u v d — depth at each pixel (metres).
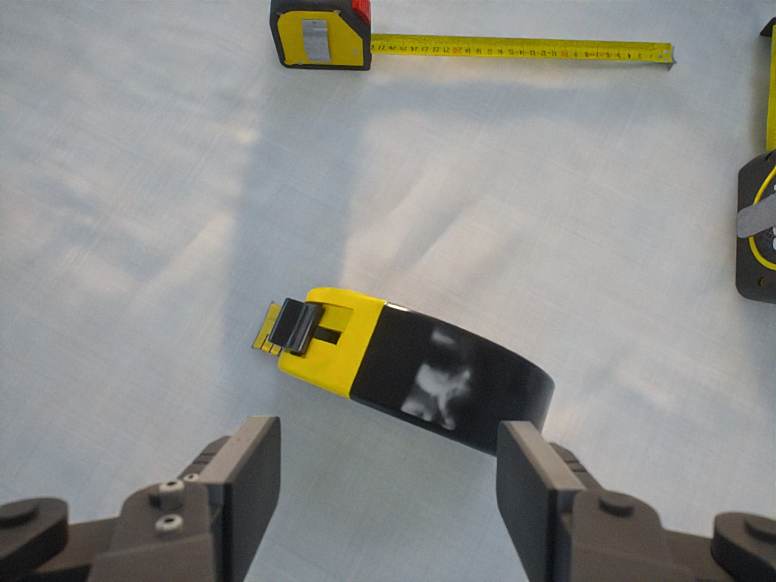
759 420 0.265
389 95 0.305
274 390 0.262
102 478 0.250
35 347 0.264
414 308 0.274
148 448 0.254
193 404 0.259
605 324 0.275
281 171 0.291
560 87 0.309
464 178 0.293
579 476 0.096
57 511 0.071
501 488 0.115
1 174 0.286
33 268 0.274
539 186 0.293
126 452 0.253
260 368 0.265
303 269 0.278
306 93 0.304
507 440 0.110
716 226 0.290
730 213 0.292
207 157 0.292
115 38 0.309
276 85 0.304
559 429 0.261
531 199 0.291
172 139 0.294
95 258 0.276
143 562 0.052
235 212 0.285
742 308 0.279
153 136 0.294
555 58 0.302
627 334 0.274
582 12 0.323
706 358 0.272
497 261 0.282
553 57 0.305
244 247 0.280
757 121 0.307
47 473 0.250
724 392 0.268
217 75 0.305
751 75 0.315
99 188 0.286
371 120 0.301
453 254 0.282
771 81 0.300
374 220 0.286
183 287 0.274
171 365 0.264
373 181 0.291
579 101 0.307
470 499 0.252
